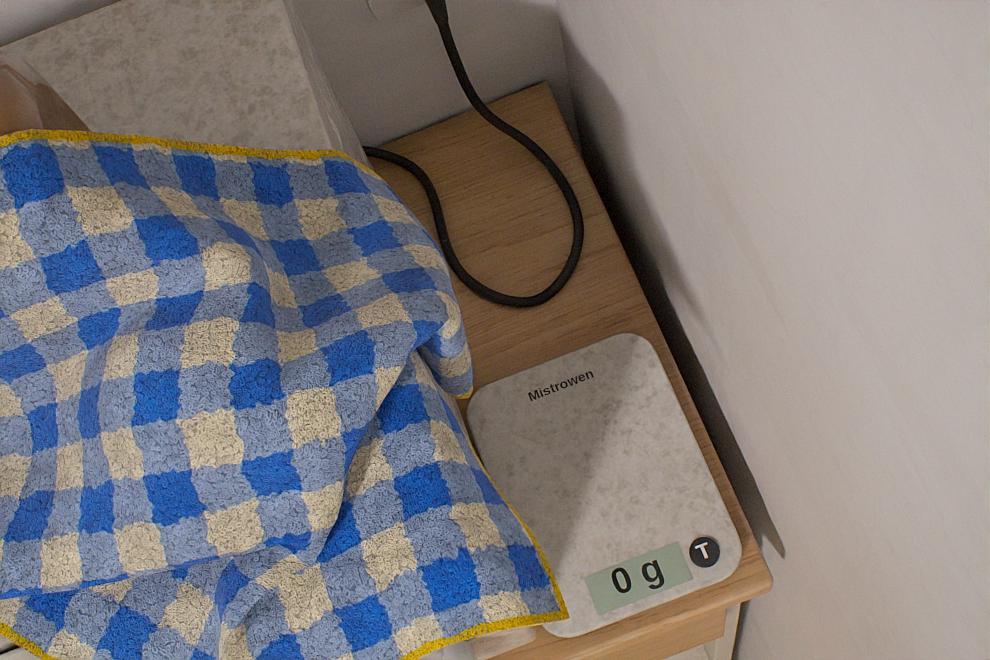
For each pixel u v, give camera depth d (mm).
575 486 714
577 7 716
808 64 347
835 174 361
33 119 451
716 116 479
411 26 771
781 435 597
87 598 476
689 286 700
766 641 994
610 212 934
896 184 315
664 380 732
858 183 343
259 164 520
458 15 777
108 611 472
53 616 475
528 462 725
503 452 731
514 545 481
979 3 235
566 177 825
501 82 855
